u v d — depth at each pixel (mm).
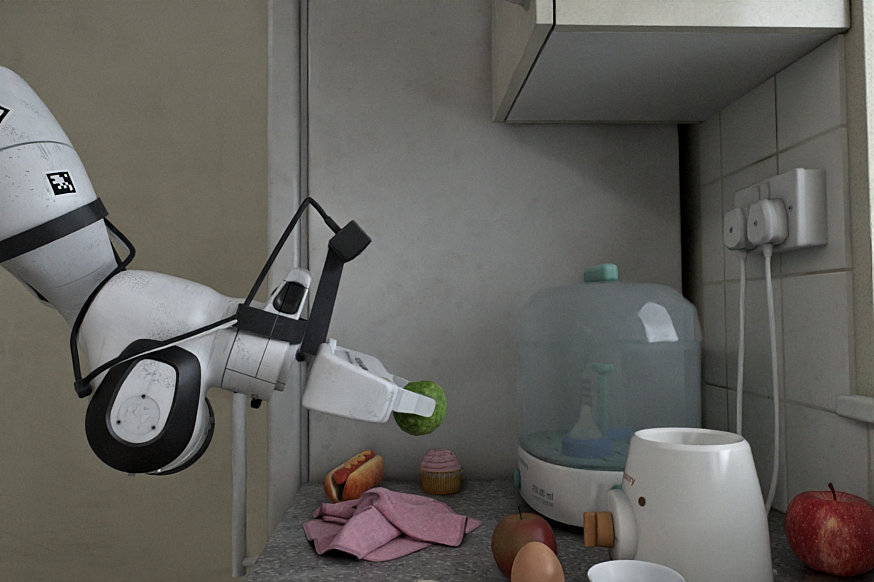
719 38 751
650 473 605
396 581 651
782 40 758
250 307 622
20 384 1721
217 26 1780
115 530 1718
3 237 608
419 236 1081
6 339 1724
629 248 1096
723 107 1003
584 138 1100
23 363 1723
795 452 826
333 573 673
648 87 911
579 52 787
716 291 1032
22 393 1720
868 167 705
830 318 756
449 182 1086
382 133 1085
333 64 1085
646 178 1102
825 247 764
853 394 717
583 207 1095
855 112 723
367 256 1076
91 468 1721
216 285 1754
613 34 737
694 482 583
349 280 1073
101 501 1719
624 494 630
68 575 1708
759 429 910
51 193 613
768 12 722
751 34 741
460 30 1097
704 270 1073
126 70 1764
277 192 1073
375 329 1072
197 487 1731
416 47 1093
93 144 1753
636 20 715
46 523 1711
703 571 570
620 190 1099
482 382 1076
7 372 1721
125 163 1755
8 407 1717
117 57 1765
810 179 761
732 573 569
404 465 1066
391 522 772
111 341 608
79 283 681
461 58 1095
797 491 823
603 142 1101
